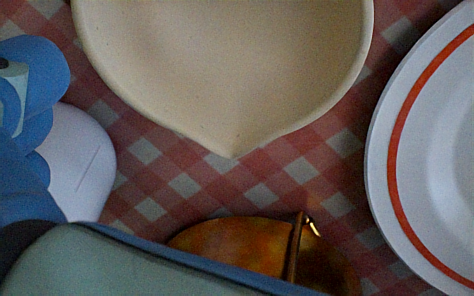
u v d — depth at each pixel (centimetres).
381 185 34.7
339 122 35.1
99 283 5.6
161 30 31.0
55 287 5.6
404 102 31.6
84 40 27.2
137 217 41.5
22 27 34.6
